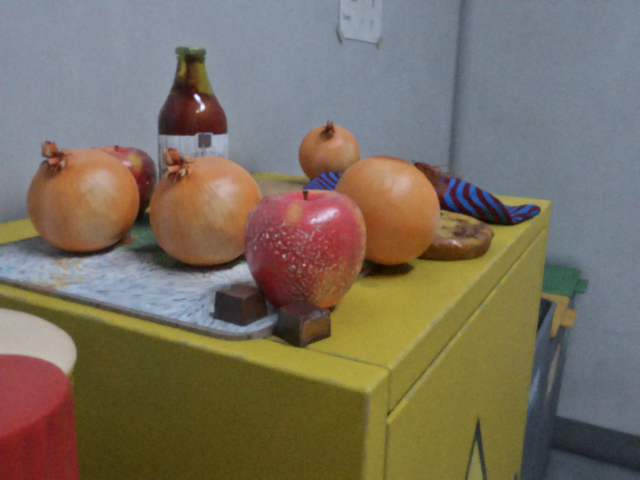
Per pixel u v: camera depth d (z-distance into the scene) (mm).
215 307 362
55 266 458
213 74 878
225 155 579
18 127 618
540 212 729
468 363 478
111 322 365
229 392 331
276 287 362
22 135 623
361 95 1331
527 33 1819
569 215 1866
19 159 623
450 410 445
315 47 1126
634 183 1767
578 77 1779
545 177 1877
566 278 1759
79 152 479
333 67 1199
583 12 1740
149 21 755
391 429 327
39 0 619
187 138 551
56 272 444
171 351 345
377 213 435
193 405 345
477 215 649
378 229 438
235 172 446
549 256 1918
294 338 337
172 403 353
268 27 984
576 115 1802
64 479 97
